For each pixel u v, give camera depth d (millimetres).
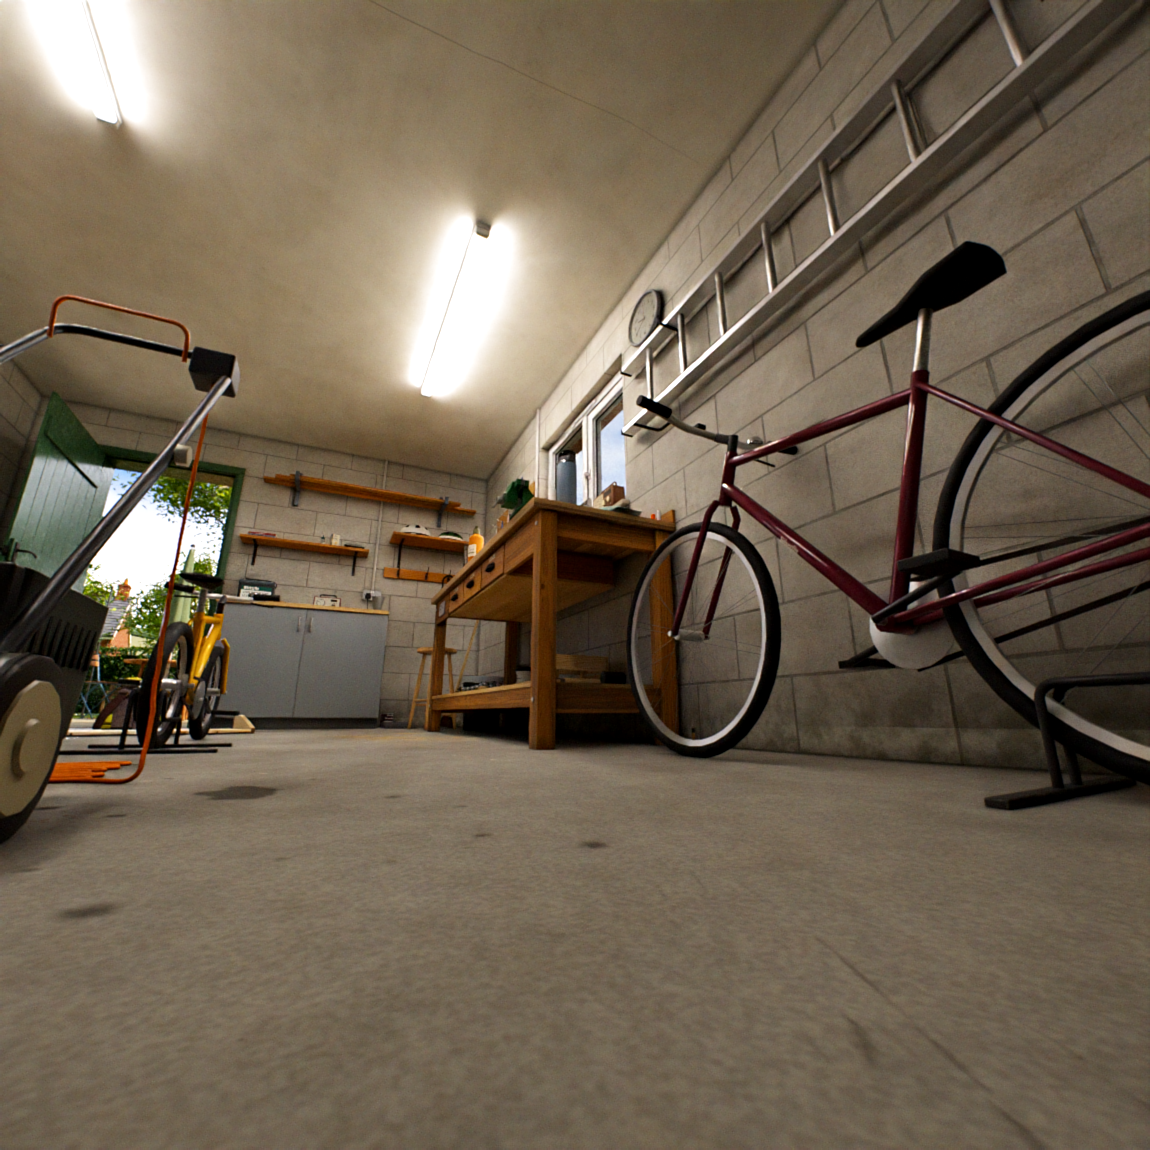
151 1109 149
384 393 3806
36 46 1734
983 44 1233
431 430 4313
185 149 2106
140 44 1748
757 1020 199
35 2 1616
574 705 1824
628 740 2313
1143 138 939
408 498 4634
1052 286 1058
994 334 1153
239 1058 174
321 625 3850
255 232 2498
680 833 521
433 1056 178
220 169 2193
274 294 2882
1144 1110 144
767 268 1765
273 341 3254
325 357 3410
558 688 1814
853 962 245
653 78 1886
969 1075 164
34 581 580
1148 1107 145
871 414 1074
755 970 239
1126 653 894
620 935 280
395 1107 154
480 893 347
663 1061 176
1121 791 722
